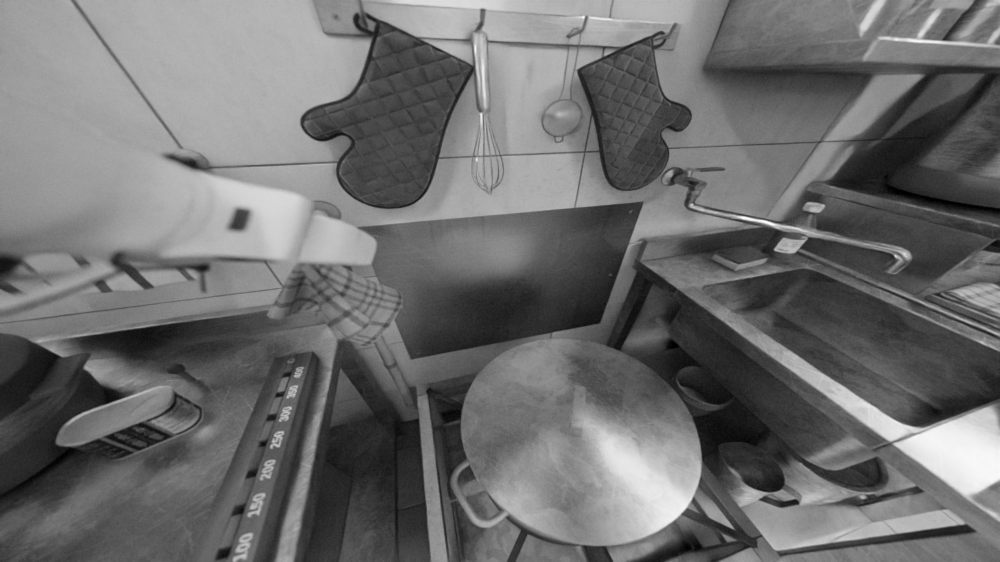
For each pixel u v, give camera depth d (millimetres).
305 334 633
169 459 421
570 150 582
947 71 486
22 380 385
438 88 421
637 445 507
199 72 378
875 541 458
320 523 657
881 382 689
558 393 585
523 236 692
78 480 398
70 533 352
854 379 695
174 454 427
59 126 135
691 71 539
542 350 687
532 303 871
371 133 437
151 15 338
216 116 411
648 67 476
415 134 453
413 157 474
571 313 958
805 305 826
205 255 200
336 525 723
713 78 559
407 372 946
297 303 433
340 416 1018
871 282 742
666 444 510
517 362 657
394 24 391
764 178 776
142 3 330
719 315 624
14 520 361
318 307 457
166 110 394
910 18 434
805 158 765
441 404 1053
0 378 371
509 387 602
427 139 462
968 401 592
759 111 634
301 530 360
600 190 665
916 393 660
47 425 399
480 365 1032
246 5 351
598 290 912
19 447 376
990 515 337
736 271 774
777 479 738
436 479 677
